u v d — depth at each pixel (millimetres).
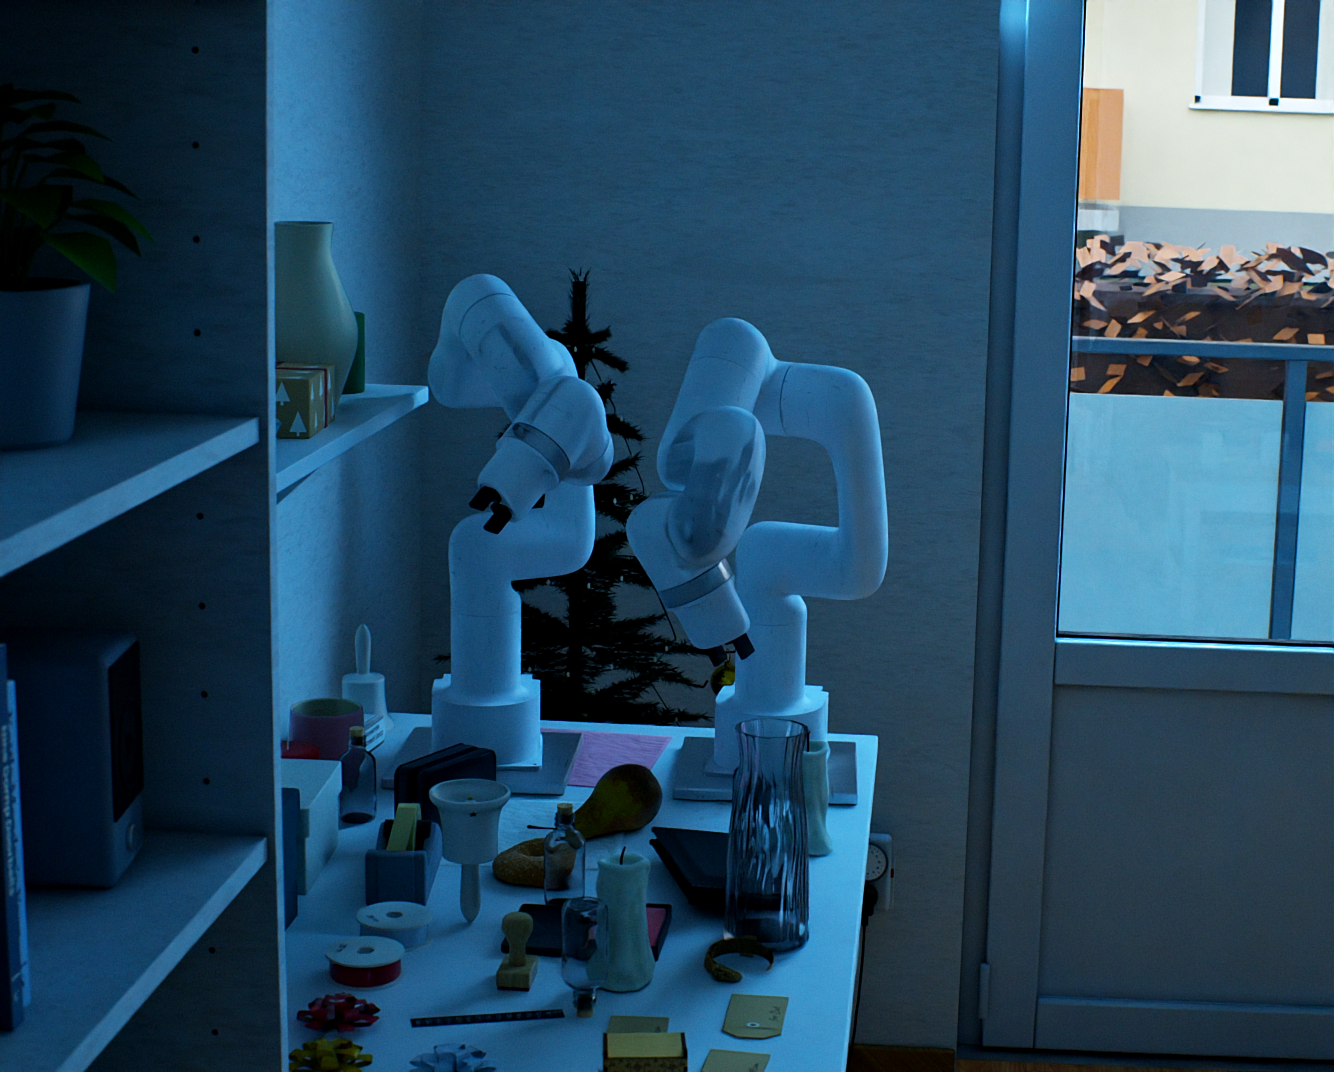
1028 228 3403
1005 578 3495
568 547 2577
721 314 3360
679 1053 1751
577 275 3039
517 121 3335
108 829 1465
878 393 3362
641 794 2366
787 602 2541
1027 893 3576
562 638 3078
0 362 1356
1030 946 3590
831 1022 1911
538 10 3305
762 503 3403
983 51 3268
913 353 3349
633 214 3345
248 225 1523
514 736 2552
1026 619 3502
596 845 2345
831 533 2510
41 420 1381
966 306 3331
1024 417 3451
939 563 3398
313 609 2851
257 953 1611
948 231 3315
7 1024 1244
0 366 1356
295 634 2772
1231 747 3540
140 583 1571
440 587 3461
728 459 2250
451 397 2545
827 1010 1937
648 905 2137
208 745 1587
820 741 2343
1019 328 3429
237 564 1563
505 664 2557
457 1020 1891
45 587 1577
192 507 1559
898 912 3494
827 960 2050
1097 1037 3608
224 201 1522
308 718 2470
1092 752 3558
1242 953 3595
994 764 3567
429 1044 1842
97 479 1286
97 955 1363
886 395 3362
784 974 2014
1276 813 3552
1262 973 3598
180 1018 1624
